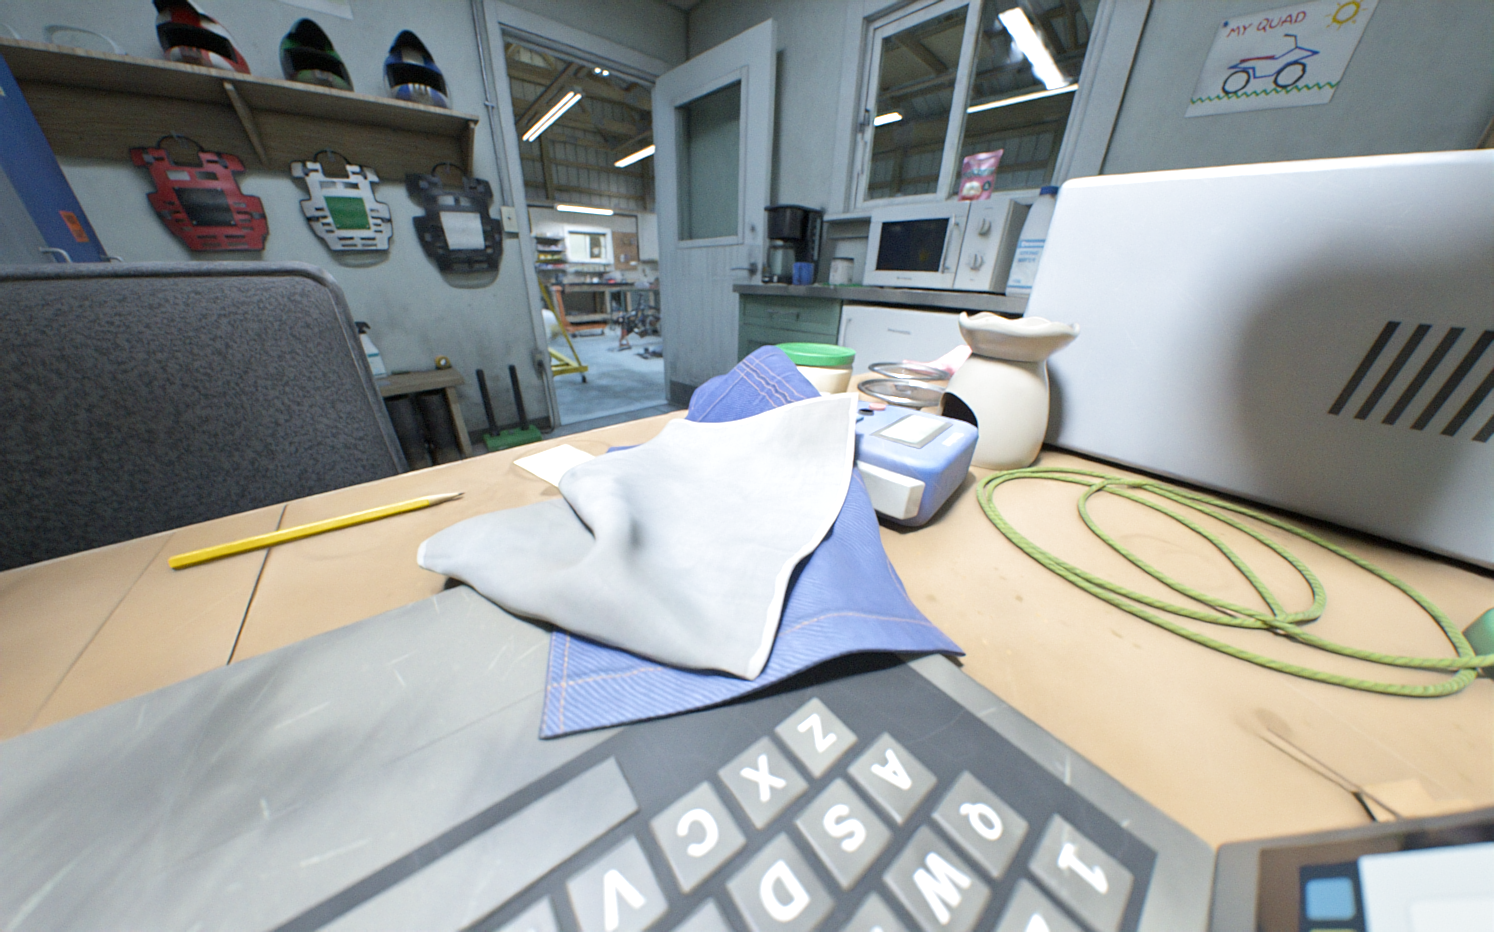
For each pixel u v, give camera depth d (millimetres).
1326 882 61
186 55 1026
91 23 1026
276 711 110
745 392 307
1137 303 286
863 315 1417
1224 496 289
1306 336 226
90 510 230
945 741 110
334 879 78
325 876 78
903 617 153
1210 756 117
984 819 91
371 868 80
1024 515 257
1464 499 195
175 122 1200
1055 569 201
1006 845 86
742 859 85
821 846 87
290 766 97
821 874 83
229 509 280
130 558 193
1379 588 190
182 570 187
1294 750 117
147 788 89
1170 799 107
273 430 286
